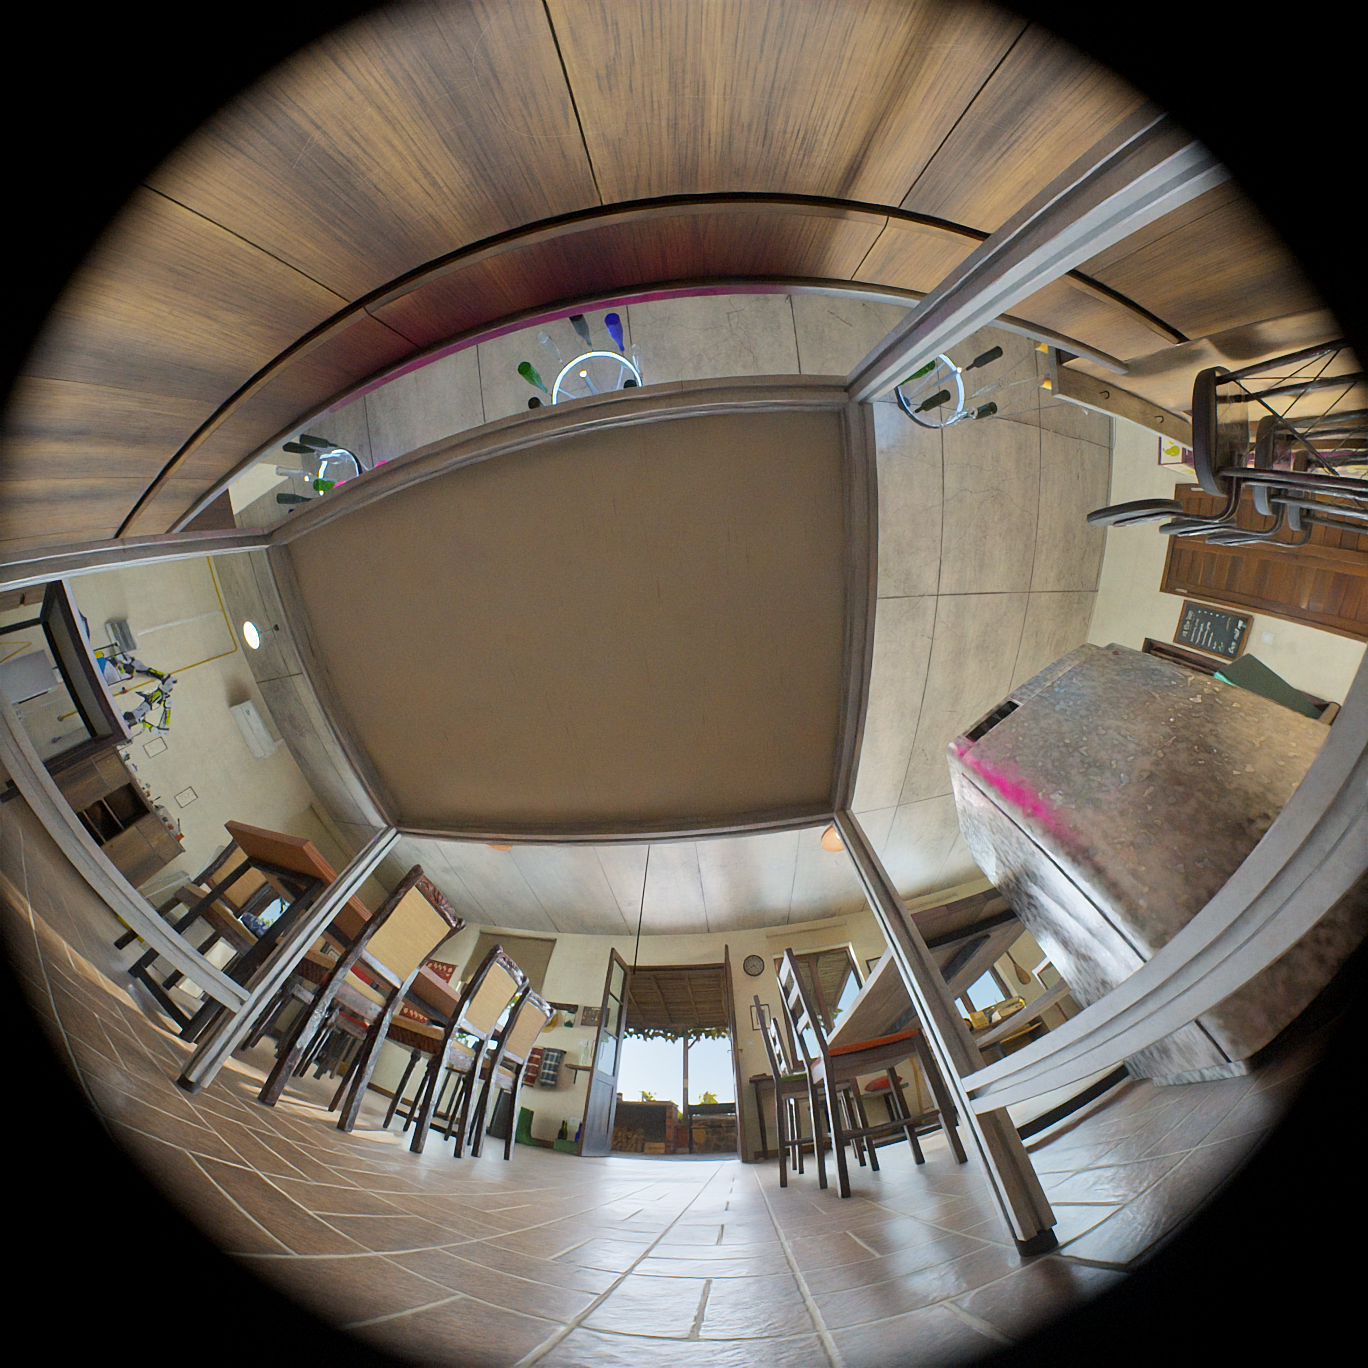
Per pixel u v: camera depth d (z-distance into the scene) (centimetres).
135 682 133.3
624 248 34.0
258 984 31.3
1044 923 58.1
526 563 60.5
